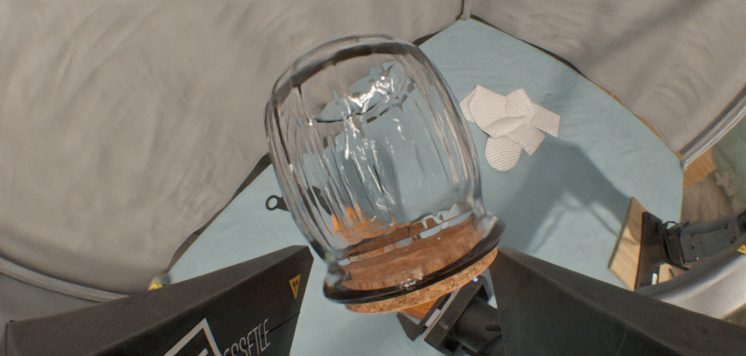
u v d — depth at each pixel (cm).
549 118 47.6
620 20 32.8
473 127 49.6
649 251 27.7
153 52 22.9
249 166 51.3
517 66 56.7
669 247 22.8
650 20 25.8
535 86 52.9
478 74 56.6
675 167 35.8
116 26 15.9
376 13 46.7
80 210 22.3
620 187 38.0
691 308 5.9
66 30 9.5
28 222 11.6
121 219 30.7
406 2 53.2
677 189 33.4
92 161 21.1
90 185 22.7
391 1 48.9
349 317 36.7
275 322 6.2
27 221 11.4
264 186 50.2
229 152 44.6
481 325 21.2
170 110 29.7
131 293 37.1
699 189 93.0
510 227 39.4
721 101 16.4
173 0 19.9
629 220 33.6
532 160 44.3
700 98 22.9
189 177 38.3
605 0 33.3
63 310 16.6
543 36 56.4
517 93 50.0
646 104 40.4
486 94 51.2
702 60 17.8
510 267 7.0
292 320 7.3
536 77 54.3
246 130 45.9
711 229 11.0
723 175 74.8
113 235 29.9
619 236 33.9
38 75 8.2
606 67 45.5
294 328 7.4
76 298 21.2
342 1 40.9
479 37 64.0
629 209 34.9
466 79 56.2
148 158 29.5
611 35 37.9
